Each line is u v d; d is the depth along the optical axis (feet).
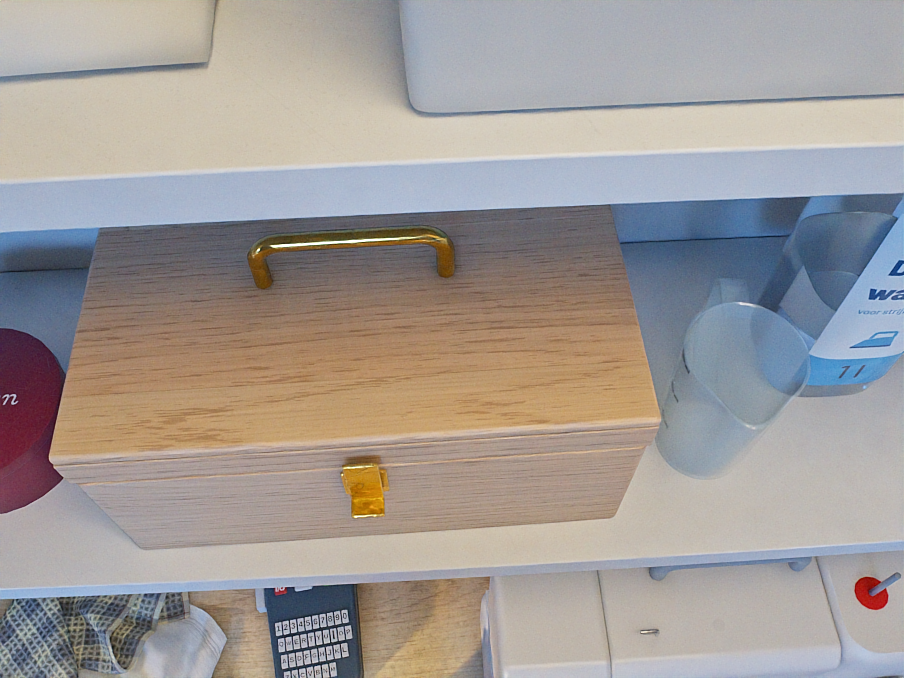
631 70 0.668
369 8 0.795
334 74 0.740
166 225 1.528
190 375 1.346
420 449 1.320
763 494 1.691
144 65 0.729
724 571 2.220
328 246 1.359
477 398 1.319
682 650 2.106
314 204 0.714
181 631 3.030
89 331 1.396
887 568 2.208
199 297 1.435
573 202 0.730
